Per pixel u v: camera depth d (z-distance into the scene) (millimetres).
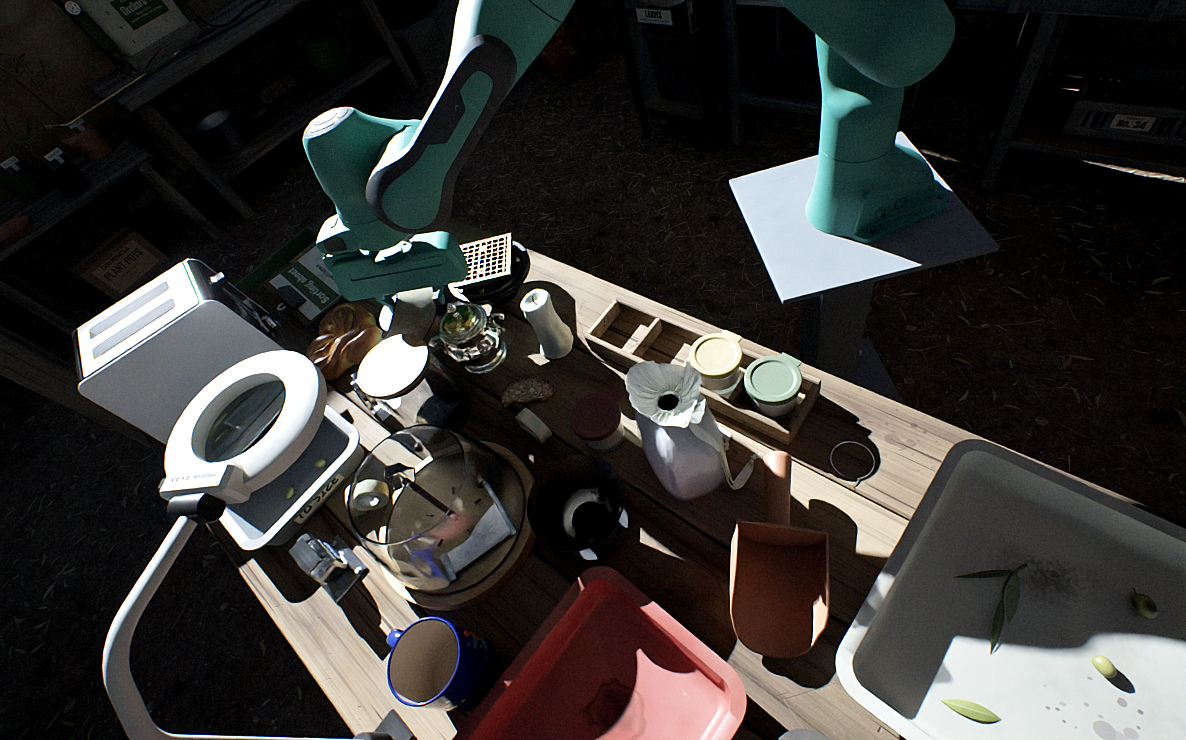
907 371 1644
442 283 876
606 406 738
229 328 921
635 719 571
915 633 556
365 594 728
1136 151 1613
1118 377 1487
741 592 600
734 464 709
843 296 1101
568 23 2872
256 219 3136
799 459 692
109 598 1867
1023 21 1983
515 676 580
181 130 3290
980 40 2120
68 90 2852
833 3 650
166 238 3266
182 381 918
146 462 2205
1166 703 483
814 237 966
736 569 568
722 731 510
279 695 1537
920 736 478
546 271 1010
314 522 814
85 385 835
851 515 639
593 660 613
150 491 2103
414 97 3563
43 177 2515
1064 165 1950
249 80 3431
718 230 2182
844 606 588
